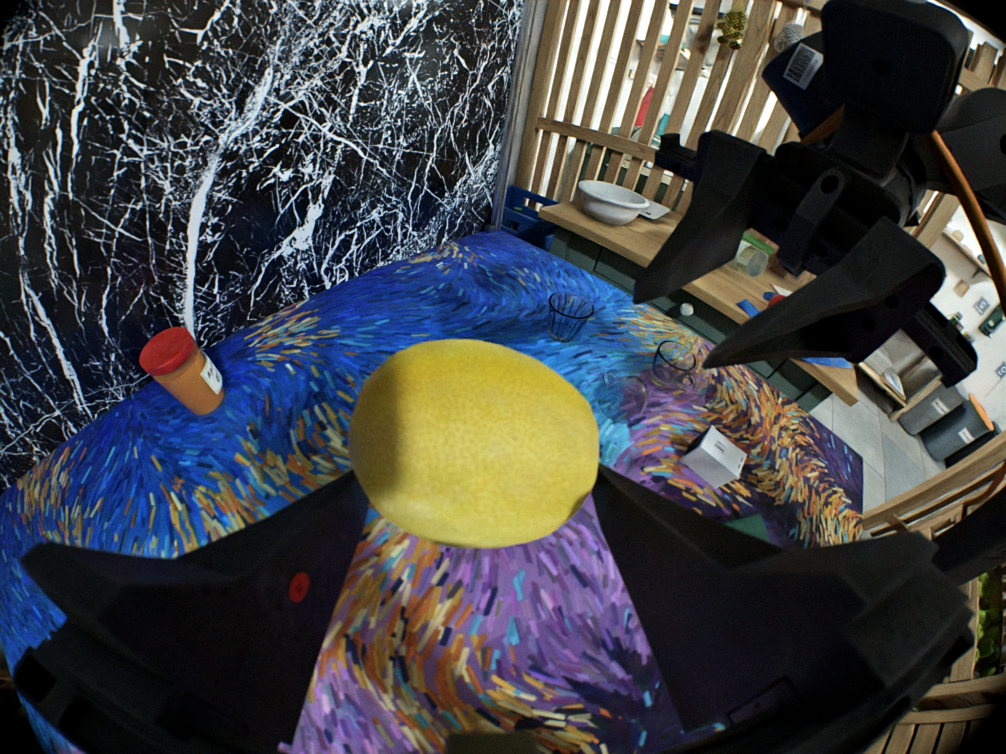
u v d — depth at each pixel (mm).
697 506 350
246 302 436
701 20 551
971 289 947
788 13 364
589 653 231
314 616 54
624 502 75
